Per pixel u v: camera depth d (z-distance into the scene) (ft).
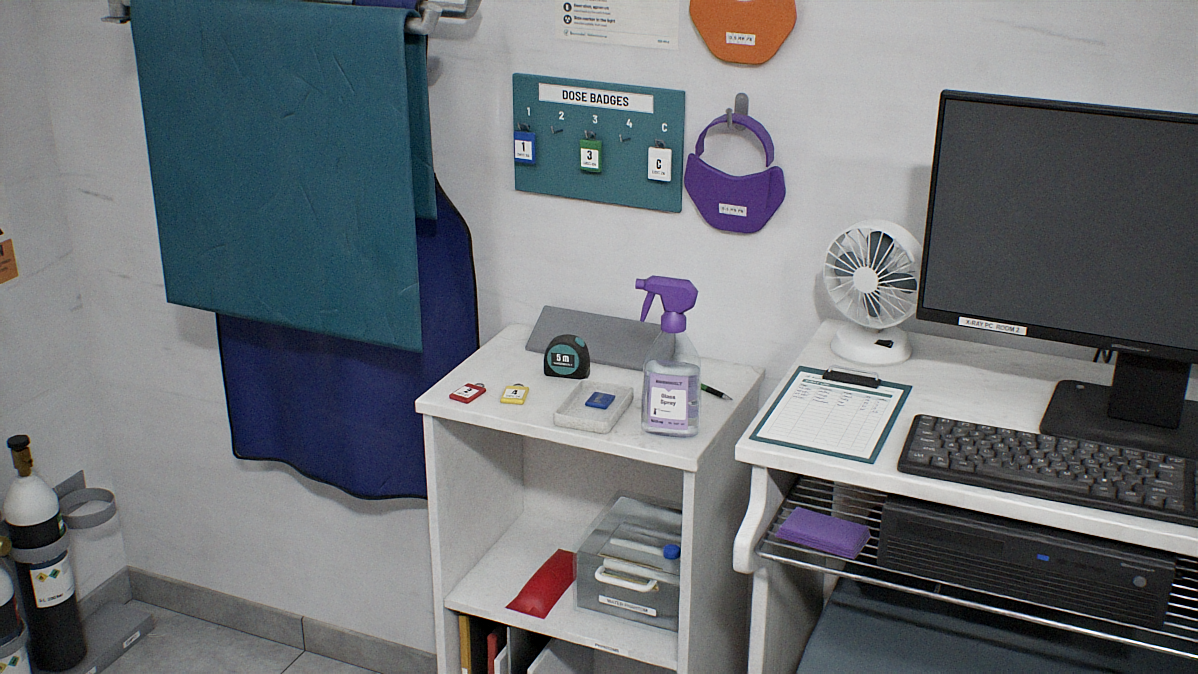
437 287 7.678
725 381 7.170
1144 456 5.476
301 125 7.002
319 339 8.057
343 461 8.310
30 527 8.749
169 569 10.015
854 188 6.745
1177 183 5.227
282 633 9.726
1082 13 6.007
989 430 5.671
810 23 6.518
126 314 9.175
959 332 6.810
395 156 6.838
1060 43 6.092
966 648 5.922
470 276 7.577
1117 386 5.781
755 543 5.790
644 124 7.033
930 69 6.370
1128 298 5.471
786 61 6.638
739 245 7.121
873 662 5.835
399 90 6.679
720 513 7.041
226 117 7.177
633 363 7.290
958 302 5.768
